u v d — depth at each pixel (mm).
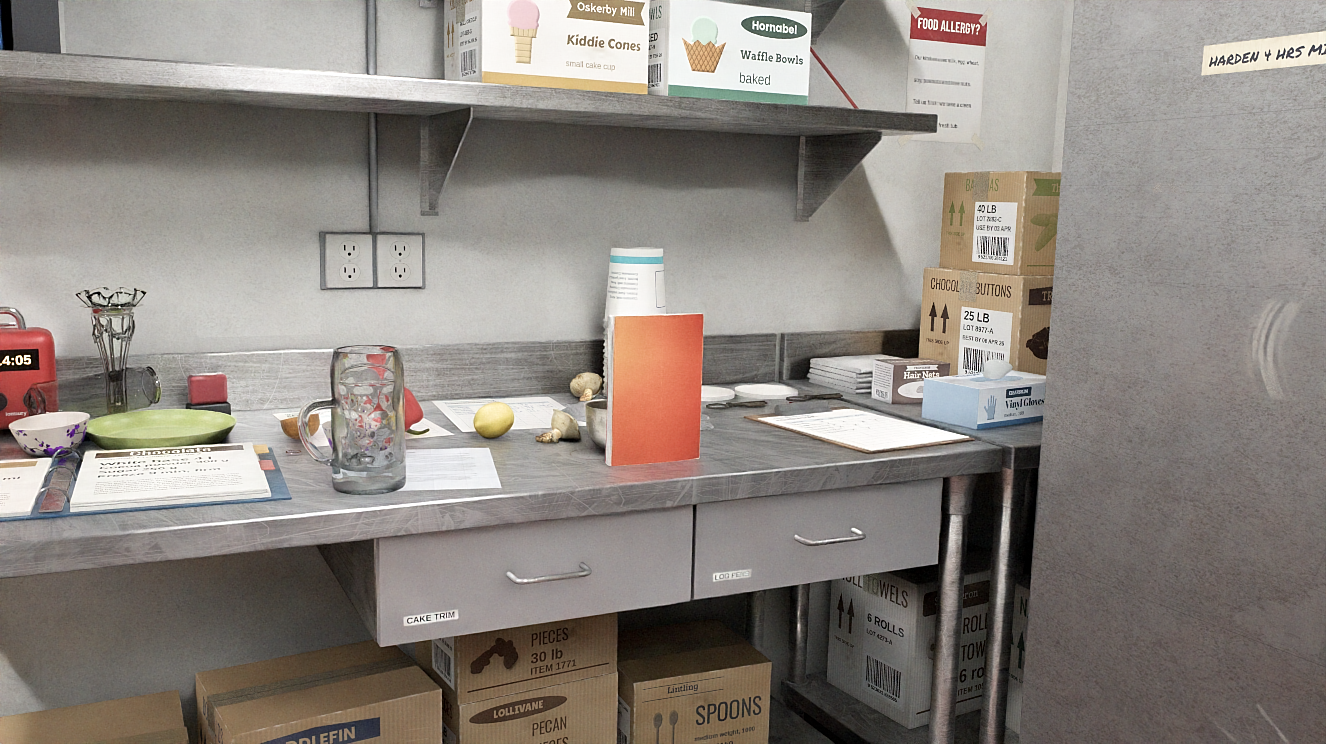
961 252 2379
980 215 2316
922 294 2443
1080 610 1679
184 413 1766
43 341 1689
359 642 2033
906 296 2555
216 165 1889
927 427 1911
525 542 1494
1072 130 1652
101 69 1531
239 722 1718
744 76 2032
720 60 2003
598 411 1668
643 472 1569
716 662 2135
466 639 1873
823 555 1711
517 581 1461
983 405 1925
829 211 2433
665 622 2400
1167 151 1508
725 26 1999
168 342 1896
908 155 2503
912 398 2163
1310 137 1330
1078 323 1658
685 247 2294
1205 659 1490
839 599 2442
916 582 2246
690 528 1602
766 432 1861
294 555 2038
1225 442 1449
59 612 1882
